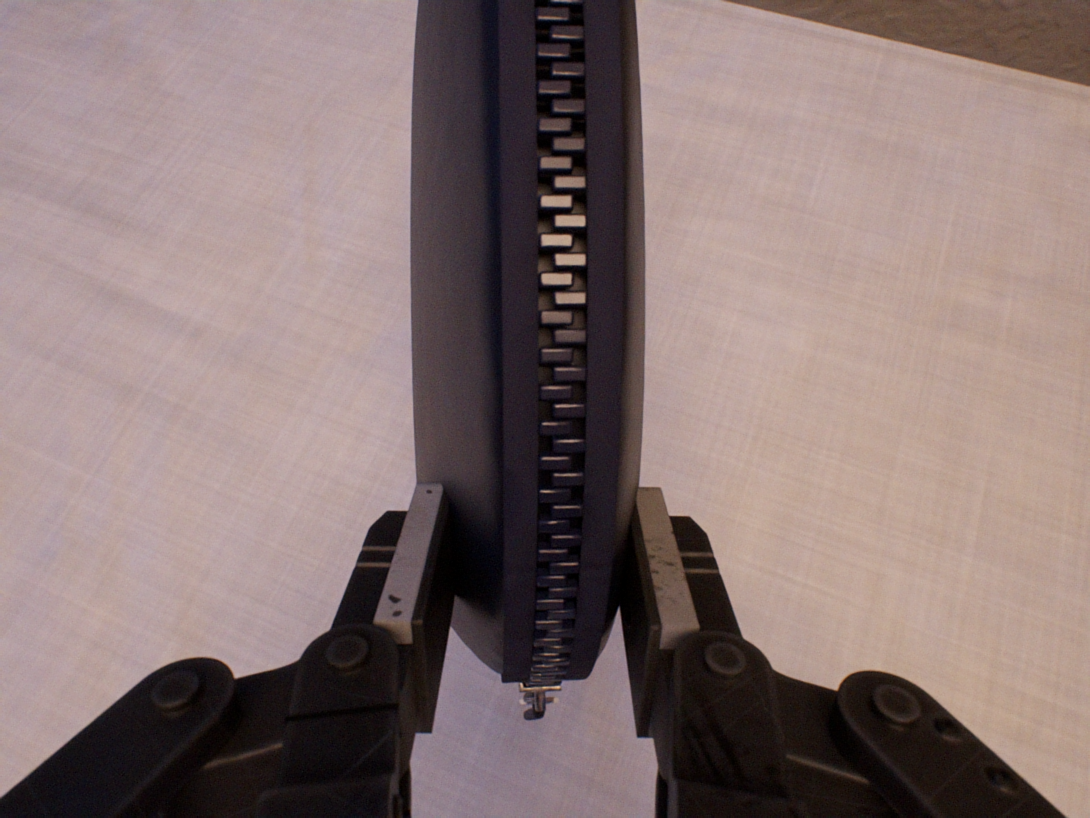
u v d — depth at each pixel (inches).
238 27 15.72
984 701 9.73
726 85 14.54
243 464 11.50
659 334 12.23
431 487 4.71
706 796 2.50
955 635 10.09
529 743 9.70
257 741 3.11
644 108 14.36
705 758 2.84
